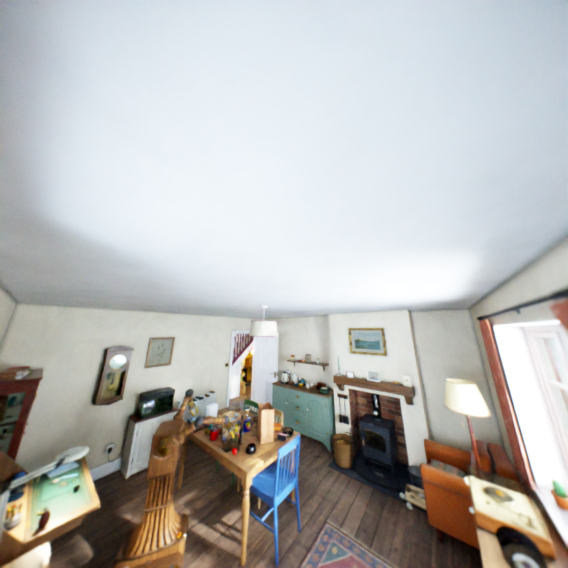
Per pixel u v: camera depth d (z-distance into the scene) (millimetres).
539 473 1500
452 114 297
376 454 2633
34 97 276
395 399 3204
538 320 981
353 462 2840
